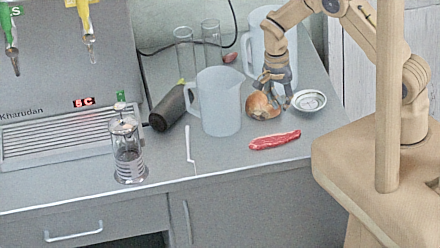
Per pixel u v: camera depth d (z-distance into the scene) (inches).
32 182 103.00
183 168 102.72
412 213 83.81
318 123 106.62
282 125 106.87
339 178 90.61
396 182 85.66
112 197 101.09
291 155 102.90
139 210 104.03
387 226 85.63
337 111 107.96
